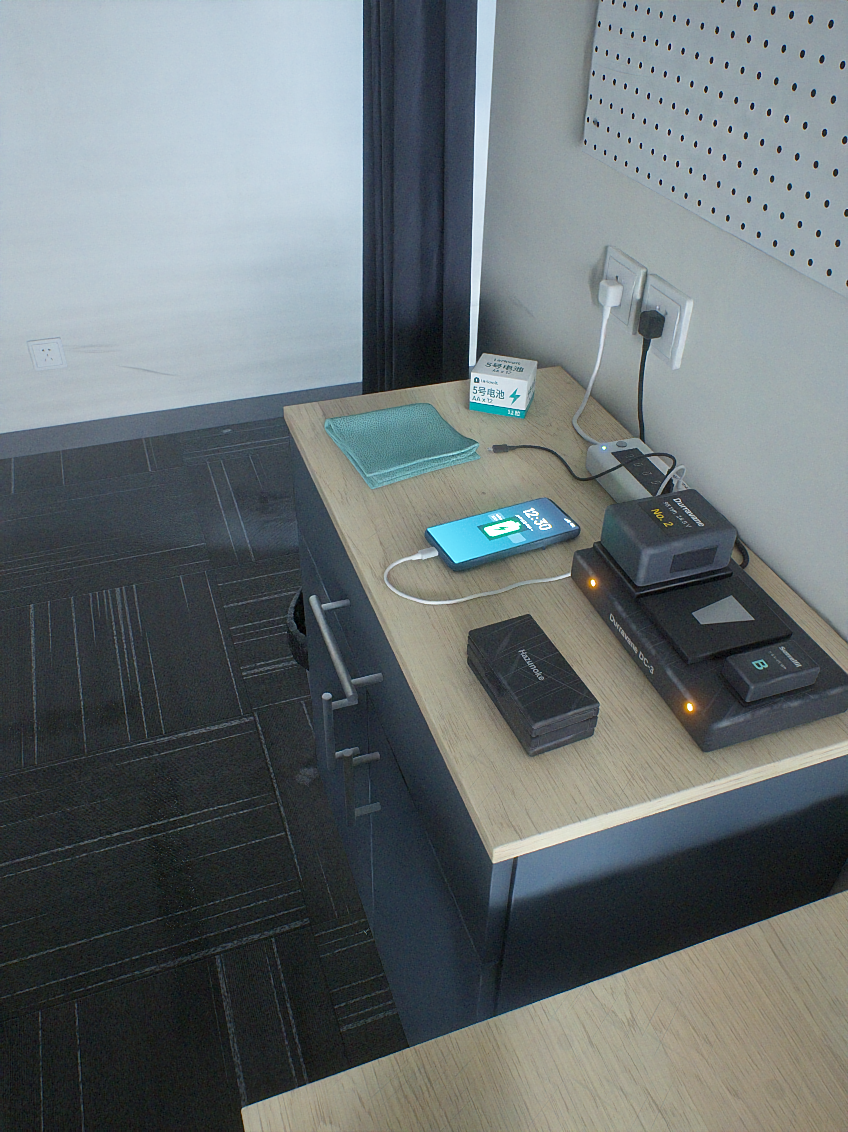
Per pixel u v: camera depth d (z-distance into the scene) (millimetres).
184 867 1599
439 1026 1053
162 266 2468
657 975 689
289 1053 1357
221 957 1471
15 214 2273
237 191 2420
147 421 2714
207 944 1488
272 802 1711
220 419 2792
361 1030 1385
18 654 2005
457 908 860
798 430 904
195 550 2312
